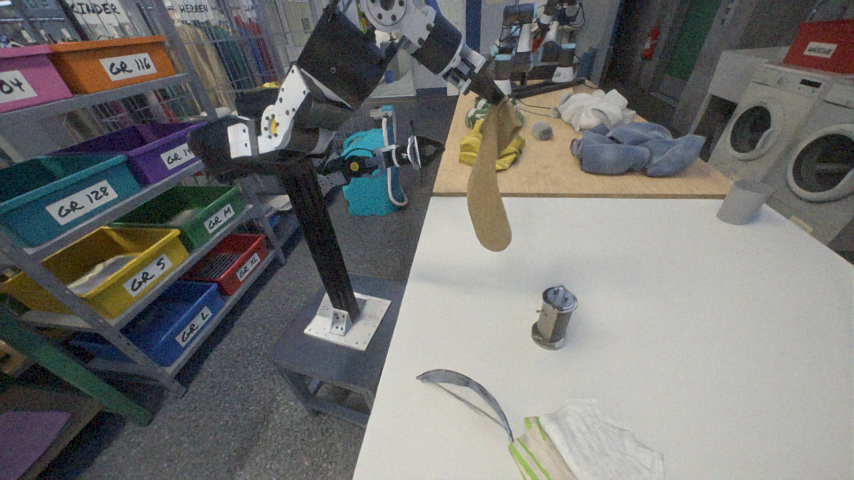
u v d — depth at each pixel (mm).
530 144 1247
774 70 2137
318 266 924
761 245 662
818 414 400
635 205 827
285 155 504
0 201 1141
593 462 346
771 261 623
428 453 401
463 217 850
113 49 1122
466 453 397
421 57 366
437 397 458
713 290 576
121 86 1157
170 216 1777
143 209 1635
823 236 1800
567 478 353
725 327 512
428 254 732
